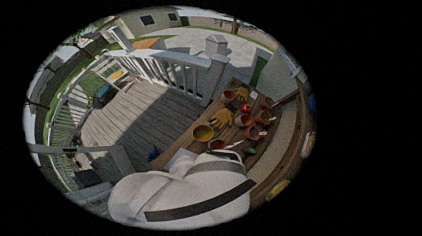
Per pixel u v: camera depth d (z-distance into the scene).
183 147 0.498
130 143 1.435
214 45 1.185
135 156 1.360
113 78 1.332
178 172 0.295
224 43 1.052
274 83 0.576
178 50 1.939
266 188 0.059
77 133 1.783
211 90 0.837
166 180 0.060
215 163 0.079
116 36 0.439
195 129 0.476
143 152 1.358
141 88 1.697
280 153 0.201
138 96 1.653
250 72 1.399
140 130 1.465
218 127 0.487
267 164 0.237
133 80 1.812
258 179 0.197
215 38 0.950
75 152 0.561
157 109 1.511
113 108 1.696
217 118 0.492
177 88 1.345
